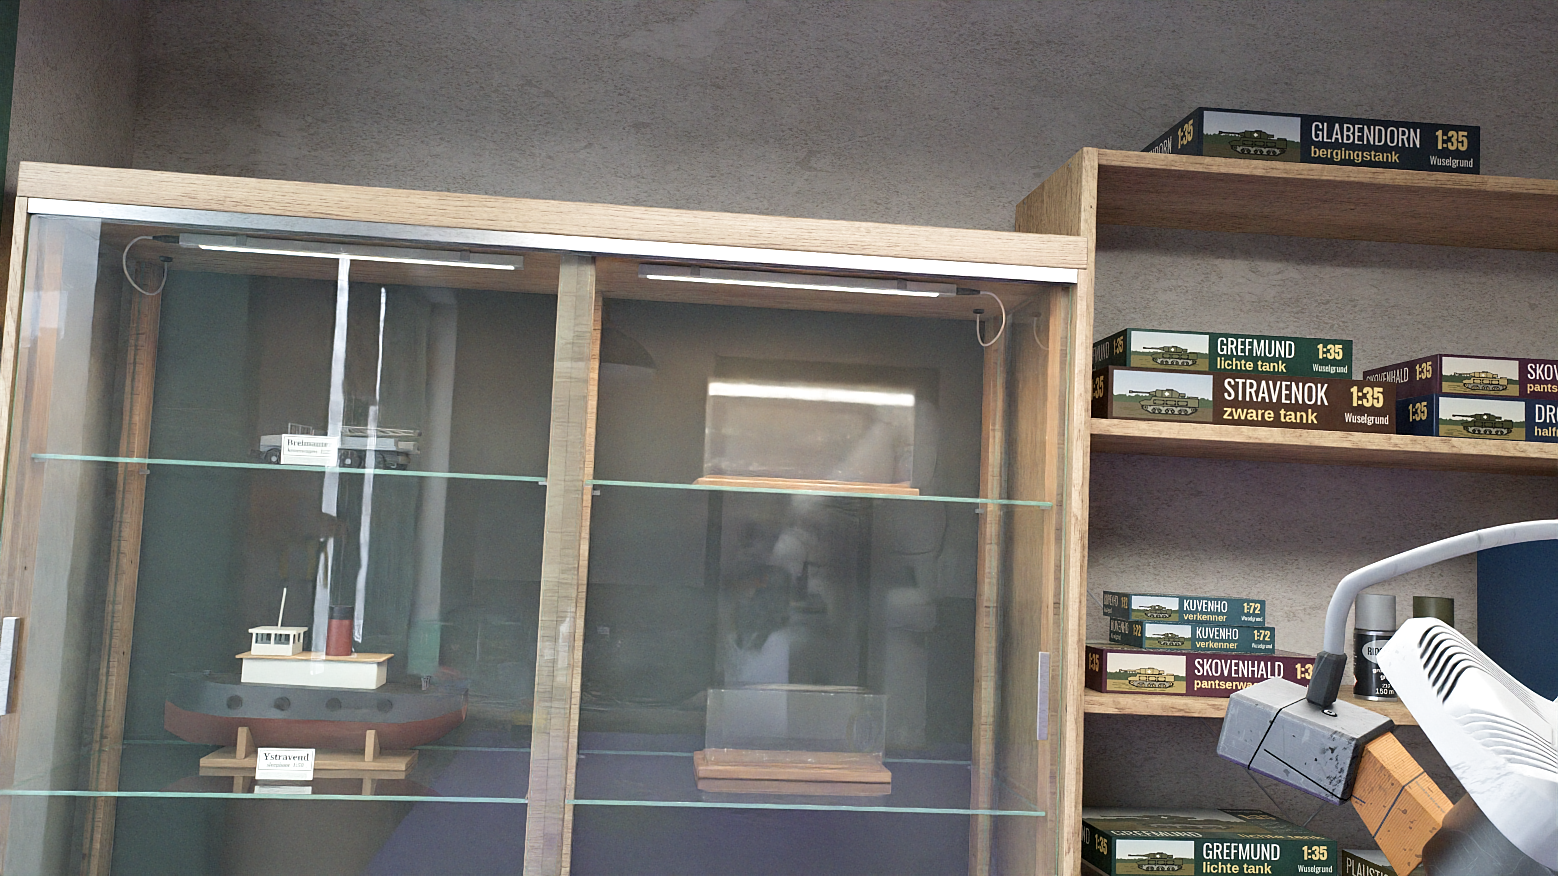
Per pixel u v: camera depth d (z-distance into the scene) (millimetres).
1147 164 1700
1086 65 2031
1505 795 347
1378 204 1830
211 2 1904
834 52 1992
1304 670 1712
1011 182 2005
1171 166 1703
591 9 1959
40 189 1456
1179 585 1983
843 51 1994
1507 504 2045
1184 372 1700
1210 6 2059
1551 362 1778
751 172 1965
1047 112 2019
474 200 1503
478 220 1502
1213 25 2057
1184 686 1694
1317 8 2076
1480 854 392
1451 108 2086
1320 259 2045
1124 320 2006
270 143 1897
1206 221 1958
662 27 1968
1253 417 1705
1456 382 1767
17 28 1501
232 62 1900
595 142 1945
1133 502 1986
